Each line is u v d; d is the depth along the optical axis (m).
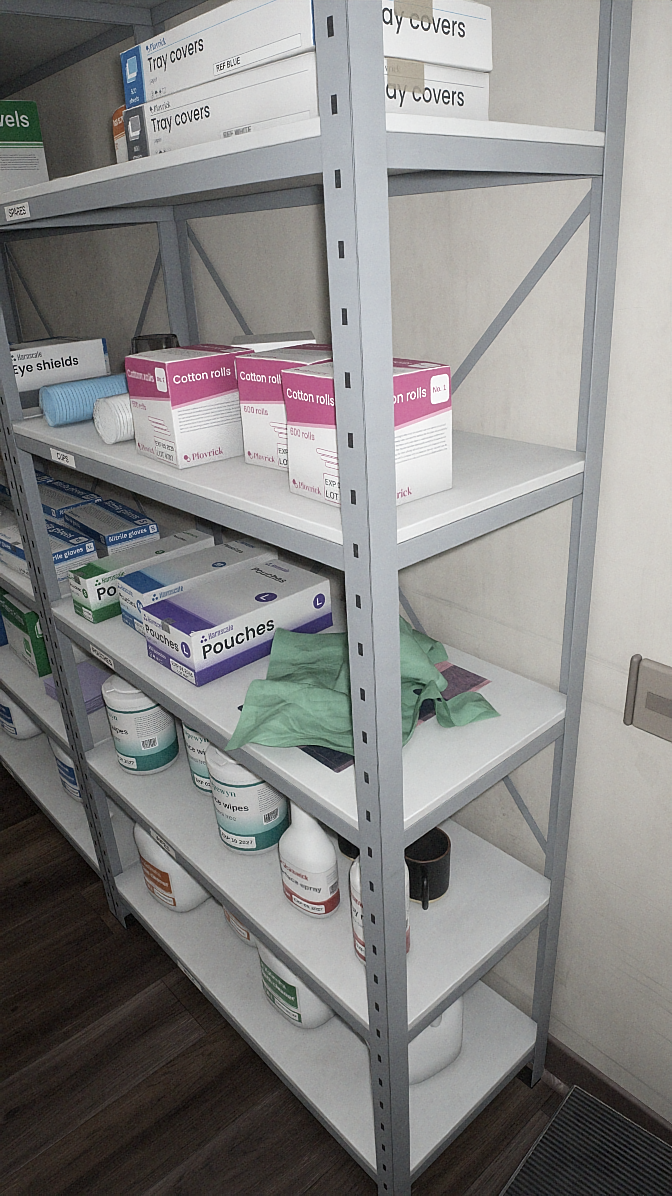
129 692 1.471
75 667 1.548
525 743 1.008
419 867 1.159
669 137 0.776
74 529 1.740
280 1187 1.259
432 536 0.767
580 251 0.888
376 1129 1.103
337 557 0.752
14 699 1.880
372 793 0.832
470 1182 1.250
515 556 1.103
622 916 1.163
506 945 1.144
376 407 0.667
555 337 0.948
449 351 1.076
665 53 0.751
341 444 0.693
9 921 1.816
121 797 1.491
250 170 0.671
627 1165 1.046
